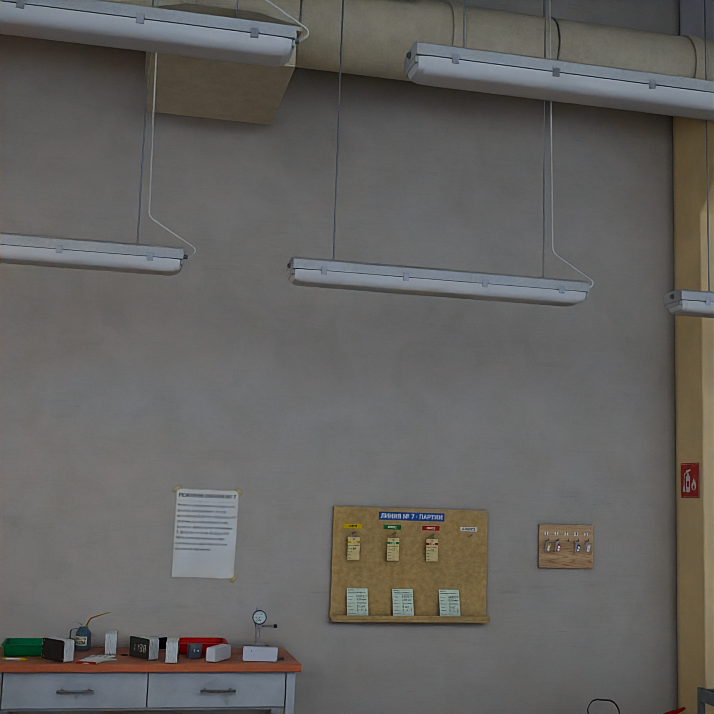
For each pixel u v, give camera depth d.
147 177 5.151
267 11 4.673
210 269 5.163
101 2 3.049
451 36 4.858
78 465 4.908
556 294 4.380
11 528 4.807
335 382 5.232
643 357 5.625
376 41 4.801
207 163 5.227
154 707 4.389
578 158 5.689
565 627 5.338
